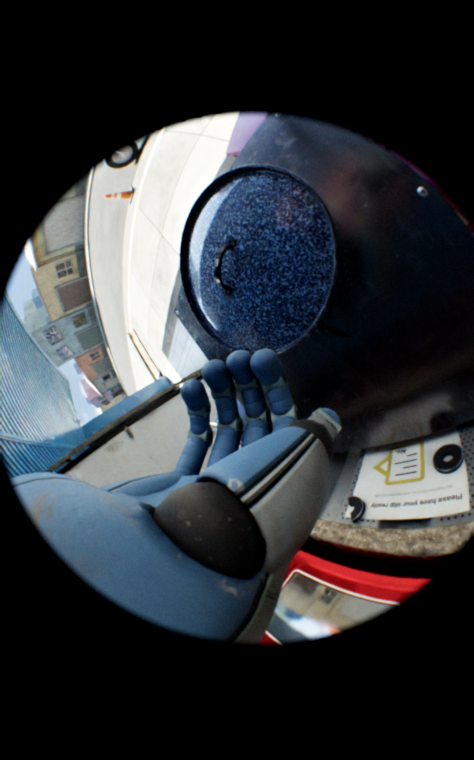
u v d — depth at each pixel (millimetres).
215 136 506
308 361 350
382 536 150
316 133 90
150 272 1961
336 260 120
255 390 95
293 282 156
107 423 2487
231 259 176
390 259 170
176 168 838
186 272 253
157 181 1026
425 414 230
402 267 165
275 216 126
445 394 192
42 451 803
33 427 785
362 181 122
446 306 145
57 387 1649
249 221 140
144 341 3479
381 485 264
